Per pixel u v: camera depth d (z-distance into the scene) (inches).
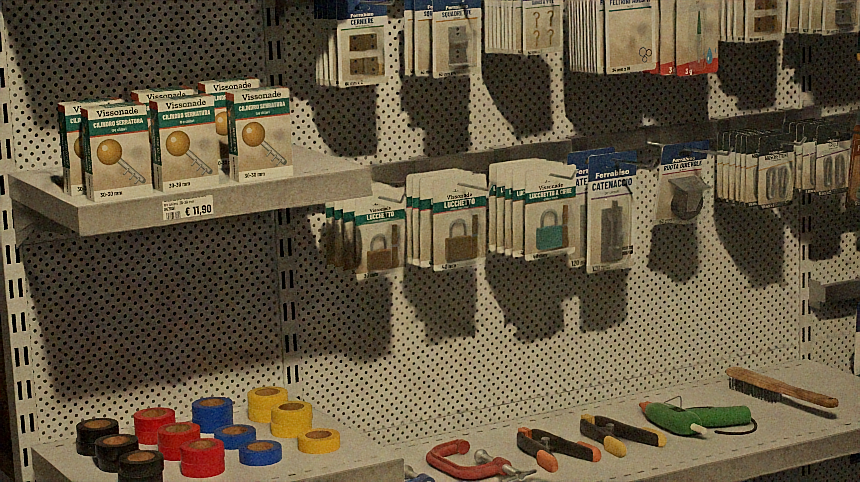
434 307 123.98
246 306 117.70
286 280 118.60
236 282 118.62
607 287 130.10
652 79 129.05
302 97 118.66
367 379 122.52
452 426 126.10
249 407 115.54
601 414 128.41
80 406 113.69
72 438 113.59
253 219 116.96
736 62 132.09
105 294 113.27
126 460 104.60
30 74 110.39
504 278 126.12
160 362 115.63
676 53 121.25
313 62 117.13
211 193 102.24
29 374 111.80
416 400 124.49
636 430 122.25
